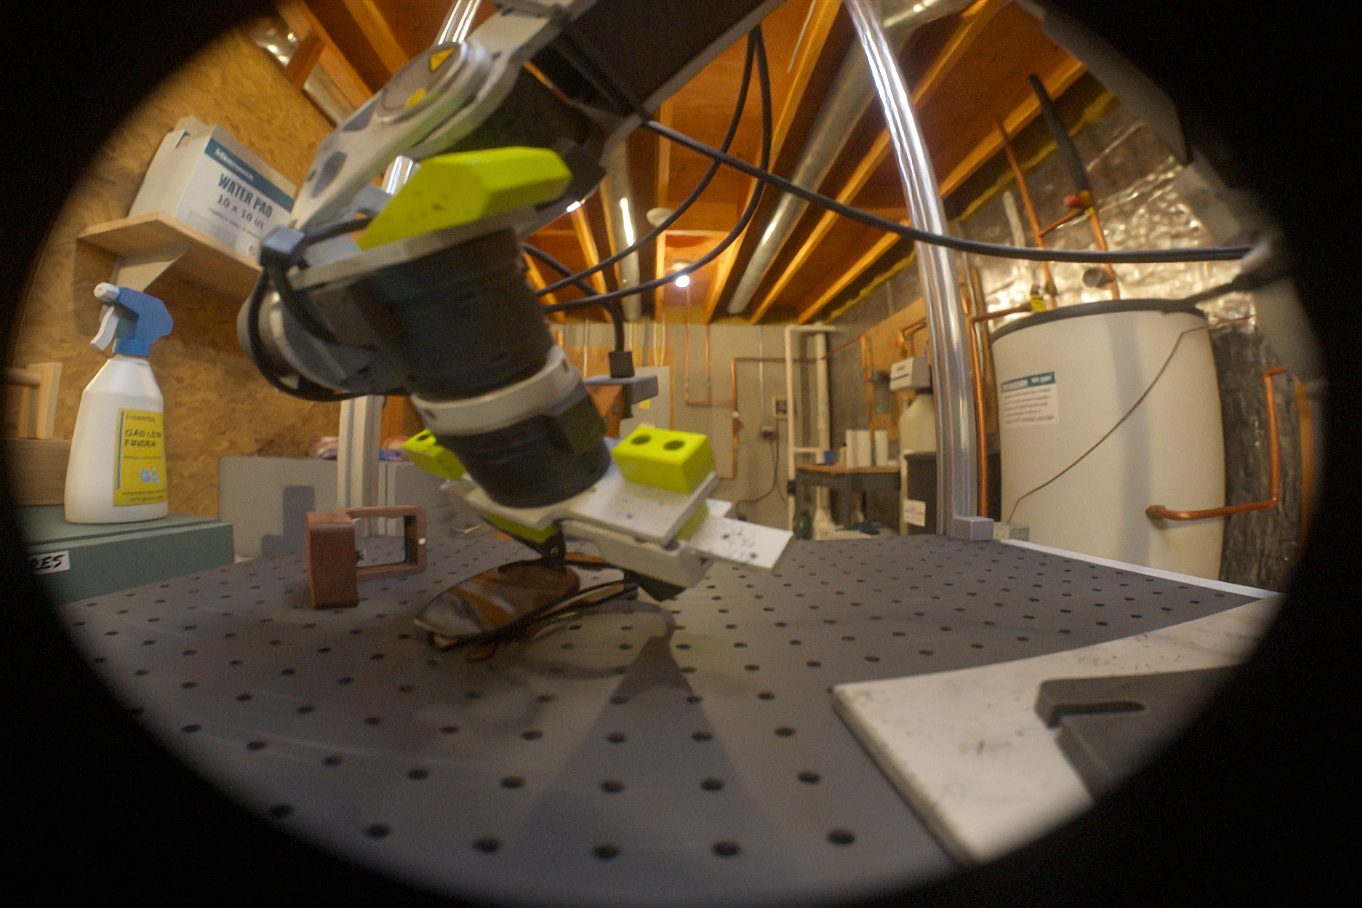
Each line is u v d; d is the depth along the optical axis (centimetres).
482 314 13.6
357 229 14.4
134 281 57.9
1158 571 26.2
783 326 422.9
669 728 13.1
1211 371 81.2
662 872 6.7
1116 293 97.9
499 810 8.6
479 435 15.6
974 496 45.7
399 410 158.3
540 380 15.8
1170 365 80.7
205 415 81.2
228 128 73.4
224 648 15.4
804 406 414.9
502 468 17.0
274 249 11.8
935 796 7.9
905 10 85.2
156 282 66.5
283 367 17.9
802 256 268.5
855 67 118.4
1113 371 86.6
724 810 8.9
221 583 24.2
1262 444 82.4
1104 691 10.1
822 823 8.2
